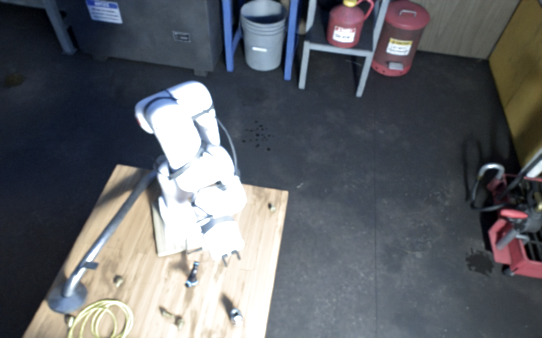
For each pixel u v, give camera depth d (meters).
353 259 1.863
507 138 2.445
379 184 2.156
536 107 2.197
